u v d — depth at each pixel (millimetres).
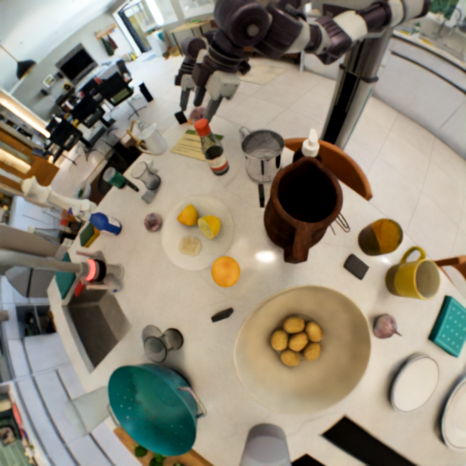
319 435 206
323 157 555
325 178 213
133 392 287
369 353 186
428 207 976
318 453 186
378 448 144
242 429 253
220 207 412
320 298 280
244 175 439
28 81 2514
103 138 2551
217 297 366
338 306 259
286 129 1556
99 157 2345
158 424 249
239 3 109
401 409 157
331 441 194
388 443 141
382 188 1152
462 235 792
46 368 925
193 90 432
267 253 369
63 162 2943
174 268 411
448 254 816
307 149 277
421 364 181
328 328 276
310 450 195
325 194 239
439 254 851
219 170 429
